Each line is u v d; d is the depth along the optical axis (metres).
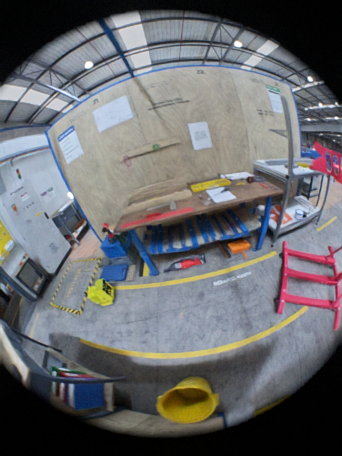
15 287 1.039
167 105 0.931
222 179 1.171
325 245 0.712
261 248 1.229
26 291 1.208
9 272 0.977
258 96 0.700
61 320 1.036
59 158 1.163
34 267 1.550
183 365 0.566
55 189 2.560
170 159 1.280
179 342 0.754
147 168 1.336
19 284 1.112
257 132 1.002
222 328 0.747
